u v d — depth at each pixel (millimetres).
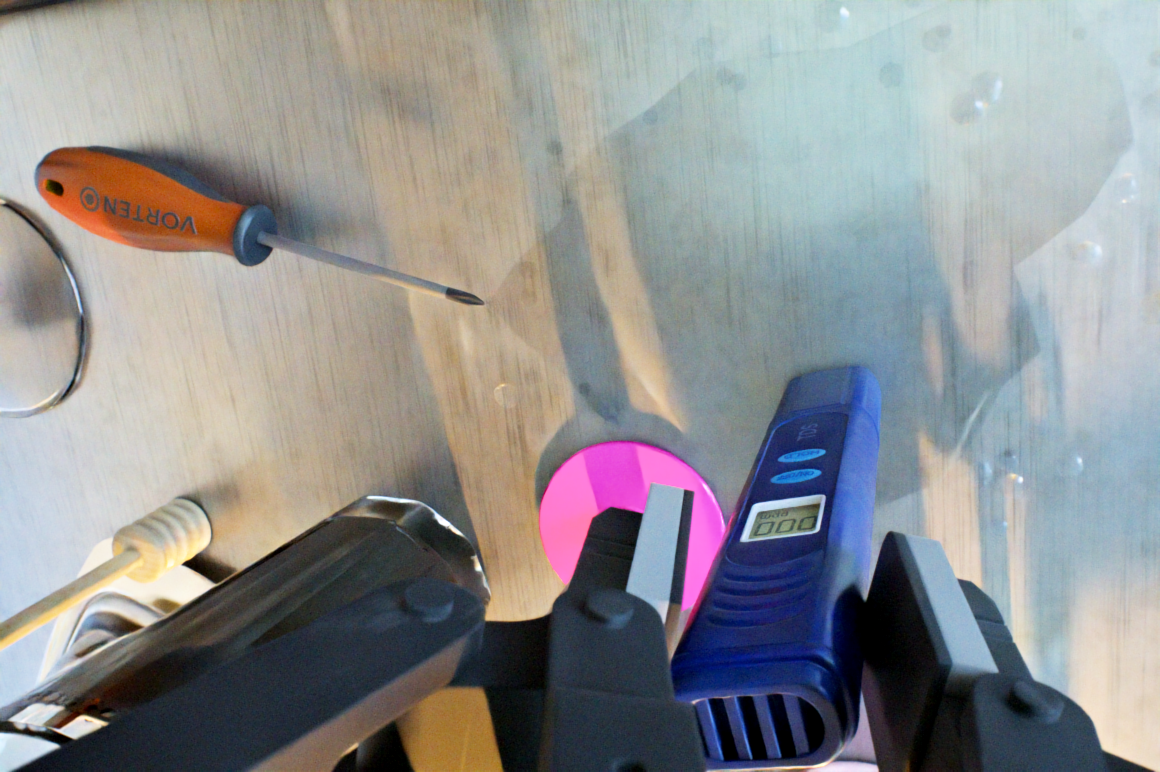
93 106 303
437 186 276
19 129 314
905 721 116
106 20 293
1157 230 226
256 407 317
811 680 119
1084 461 245
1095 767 92
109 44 295
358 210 286
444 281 284
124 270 317
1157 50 215
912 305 246
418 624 97
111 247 316
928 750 110
